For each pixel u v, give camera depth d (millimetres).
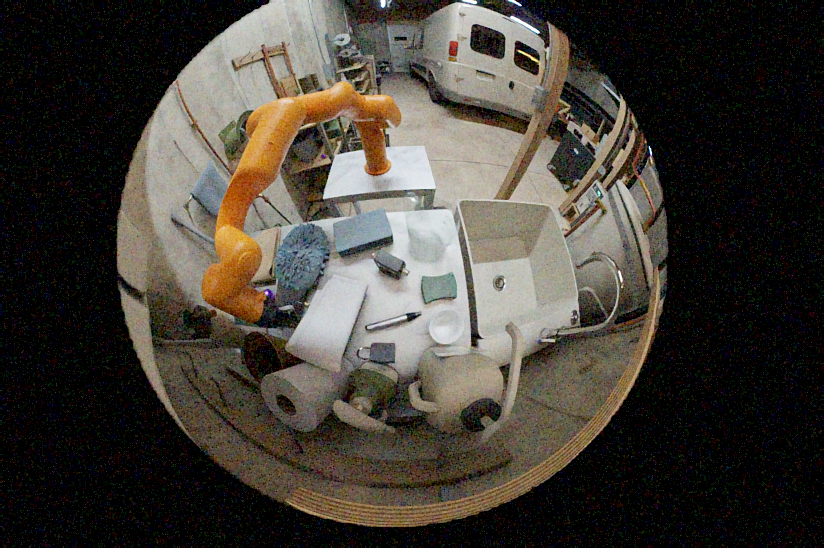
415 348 397
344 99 252
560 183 1732
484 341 416
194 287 383
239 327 304
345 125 1427
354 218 495
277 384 173
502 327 498
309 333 313
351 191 708
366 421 133
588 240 389
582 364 162
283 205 1273
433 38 1231
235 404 137
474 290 483
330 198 712
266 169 196
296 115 194
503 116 2629
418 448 143
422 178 709
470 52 990
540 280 687
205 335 188
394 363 385
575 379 132
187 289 333
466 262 558
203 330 183
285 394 166
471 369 184
